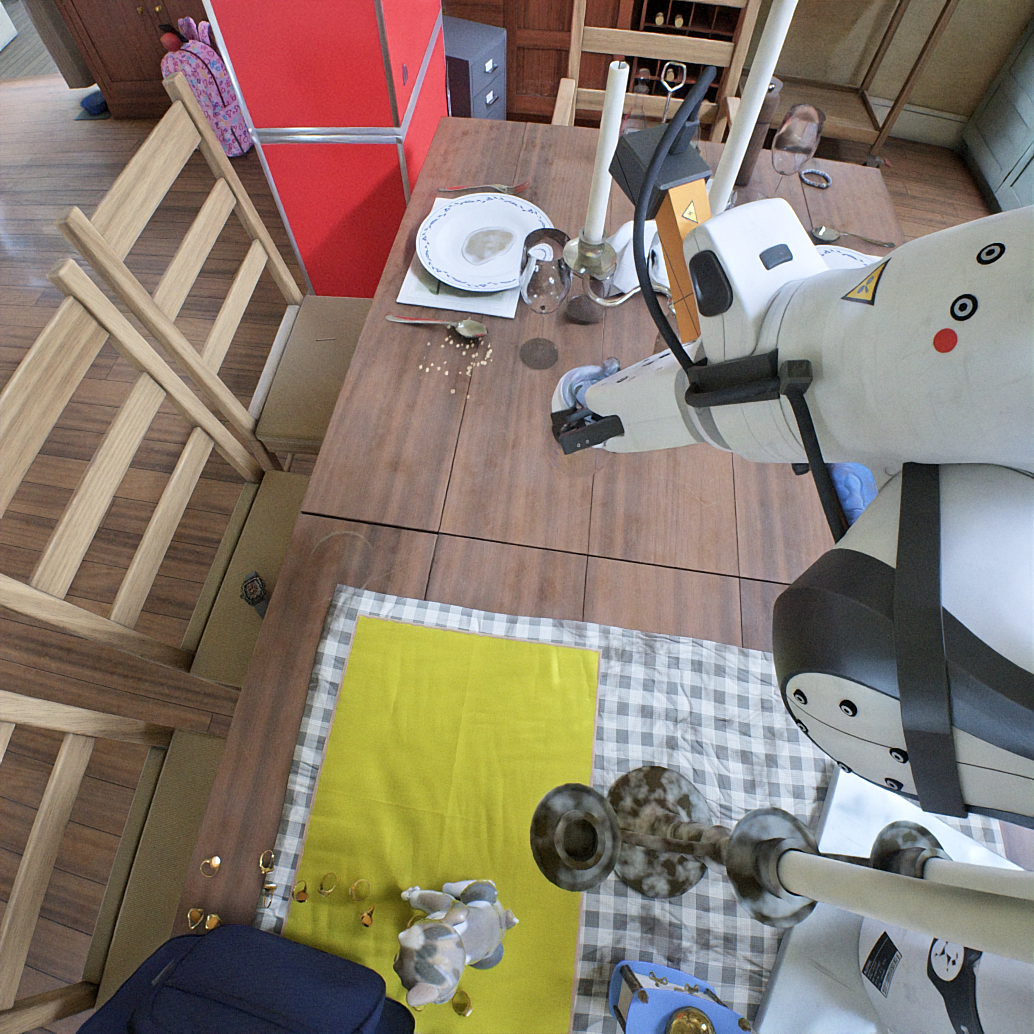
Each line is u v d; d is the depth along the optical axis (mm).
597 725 595
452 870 531
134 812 813
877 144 2157
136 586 810
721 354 253
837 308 203
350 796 562
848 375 197
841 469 726
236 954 432
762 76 403
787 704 214
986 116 2208
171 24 2196
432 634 640
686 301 294
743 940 501
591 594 663
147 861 782
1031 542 167
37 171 2433
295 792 564
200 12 2152
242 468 1040
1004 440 161
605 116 459
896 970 435
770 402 234
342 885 525
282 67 1068
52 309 1974
